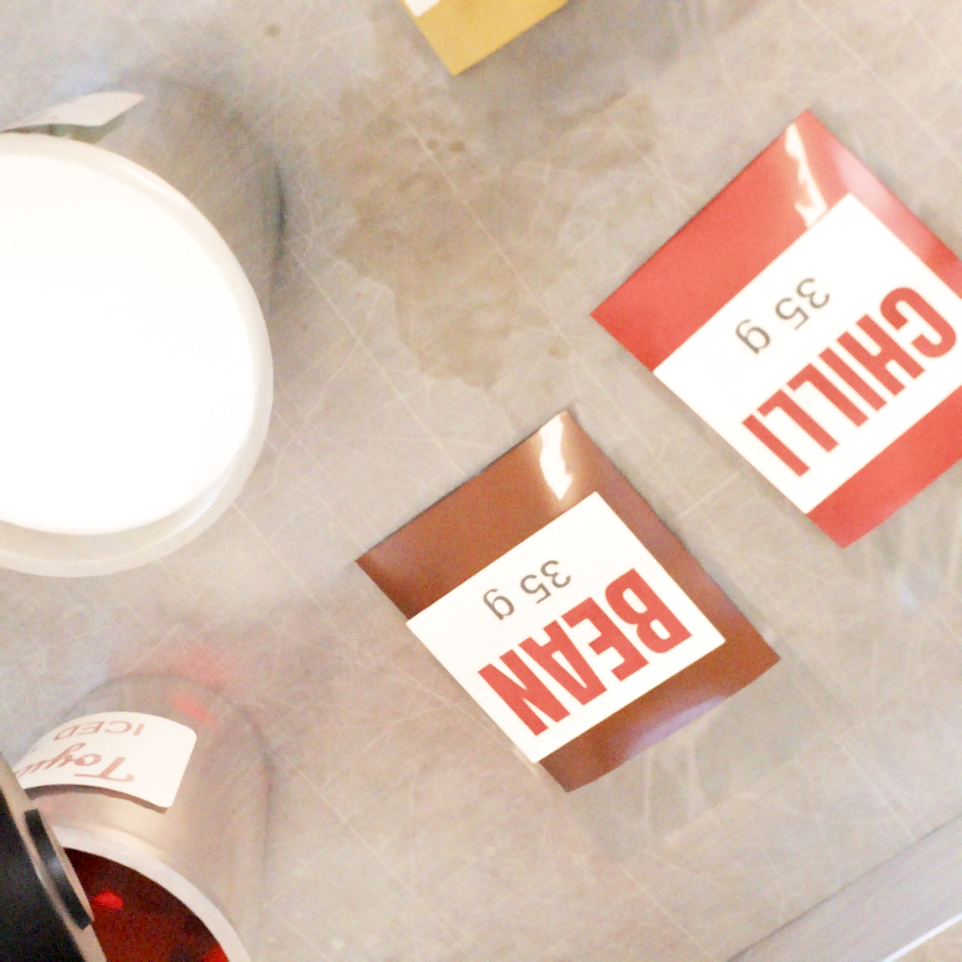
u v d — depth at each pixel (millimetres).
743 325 554
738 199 547
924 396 555
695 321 559
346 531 613
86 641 643
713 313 557
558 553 591
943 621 596
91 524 518
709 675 606
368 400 594
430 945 672
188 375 497
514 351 581
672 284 559
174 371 497
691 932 654
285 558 620
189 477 509
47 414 507
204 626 634
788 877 640
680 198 555
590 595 595
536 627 602
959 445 566
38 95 570
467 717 634
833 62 534
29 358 502
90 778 576
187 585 629
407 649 627
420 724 637
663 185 554
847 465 567
